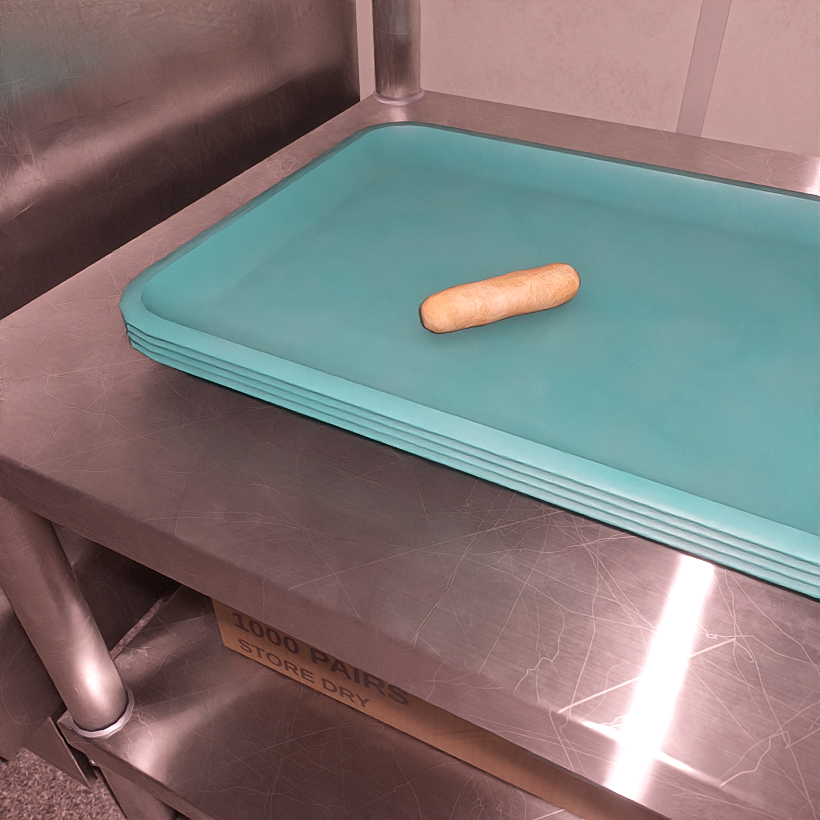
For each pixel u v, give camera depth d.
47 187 0.528
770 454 0.345
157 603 0.963
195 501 0.350
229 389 0.410
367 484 0.357
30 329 0.453
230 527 0.338
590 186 0.537
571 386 0.382
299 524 0.339
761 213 0.498
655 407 0.370
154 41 0.571
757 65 0.655
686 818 0.273
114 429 0.387
